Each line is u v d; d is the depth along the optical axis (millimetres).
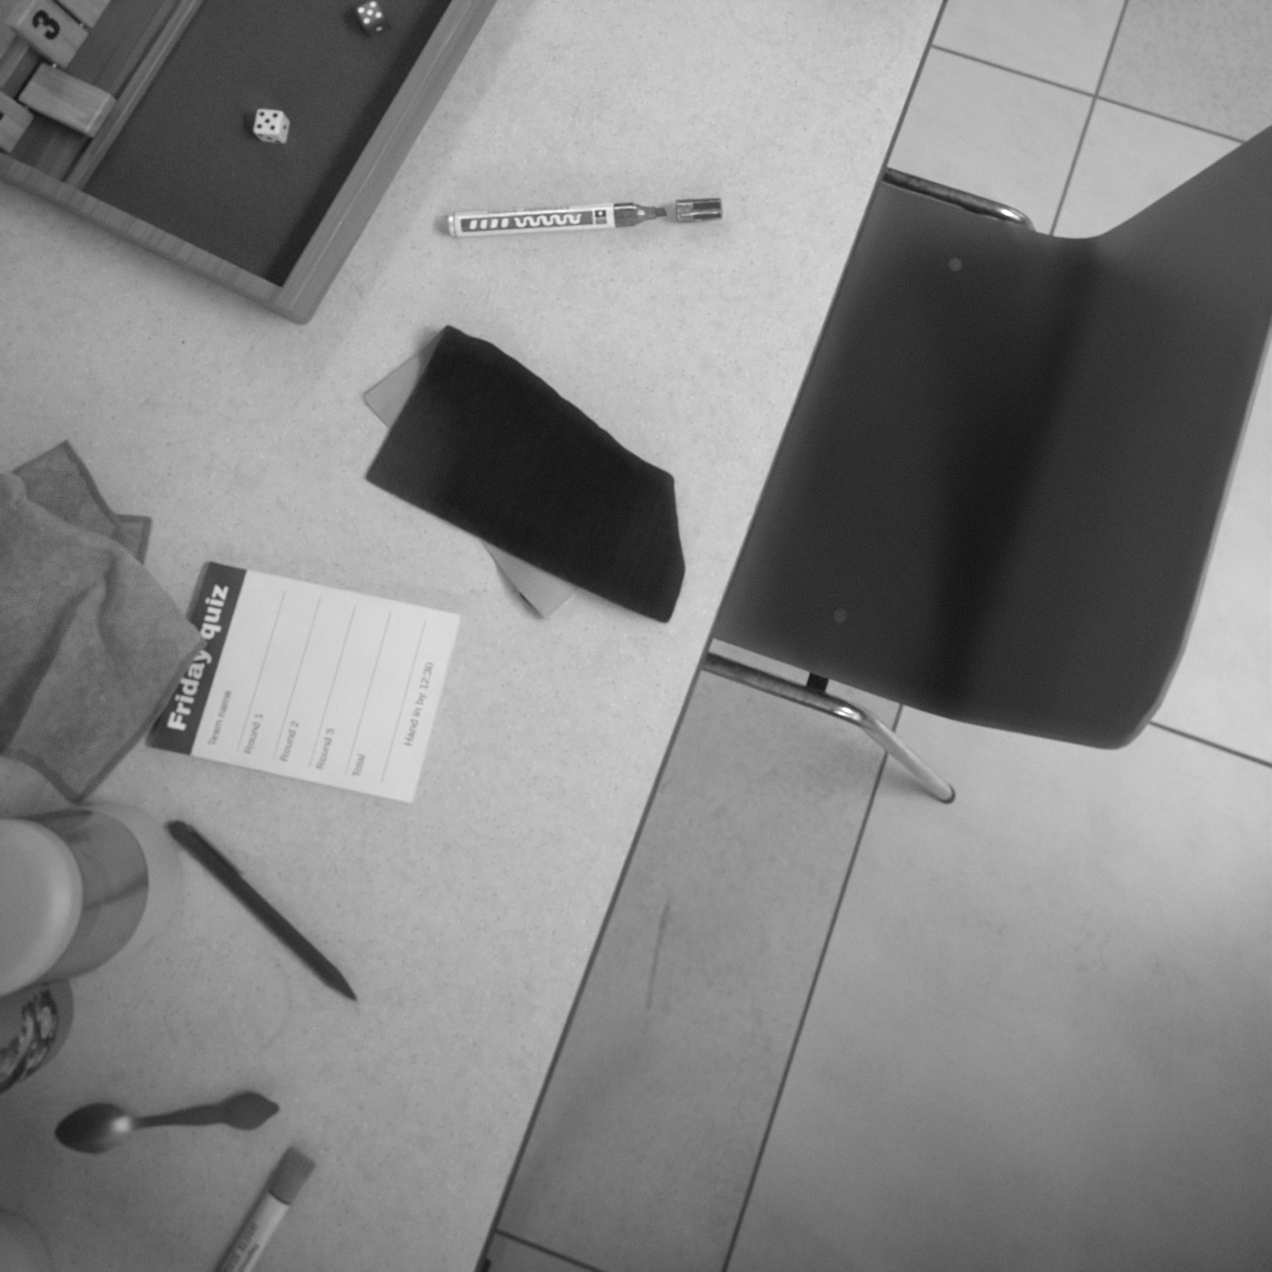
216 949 817
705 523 873
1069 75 1745
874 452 1186
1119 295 1089
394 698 843
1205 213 983
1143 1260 1440
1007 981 1501
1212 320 906
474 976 813
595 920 819
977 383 1195
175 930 820
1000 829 1536
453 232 907
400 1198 787
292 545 871
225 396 893
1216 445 829
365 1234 783
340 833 831
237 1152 793
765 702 1569
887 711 1566
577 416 873
